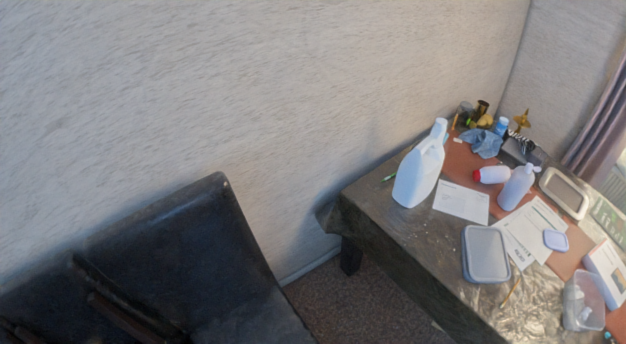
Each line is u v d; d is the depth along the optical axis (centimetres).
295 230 117.5
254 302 94.5
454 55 107.7
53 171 42.4
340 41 70.7
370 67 83.6
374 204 95.6
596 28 91.5
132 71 44.4
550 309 58.4
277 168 87.6
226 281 79.6
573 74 121.3
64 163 43.7
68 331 49.4
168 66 48.9
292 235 118.7
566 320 52.9
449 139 121.1
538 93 152.8
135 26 39.5
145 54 44.2
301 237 124.5
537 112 159.8
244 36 55.0
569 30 109.6
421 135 133.4
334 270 152.0
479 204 92.1
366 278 147.1
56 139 39.9
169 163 62.8
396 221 89.8
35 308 39.7
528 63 149.6
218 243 69.4
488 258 73.8
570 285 60.3
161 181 64.2
